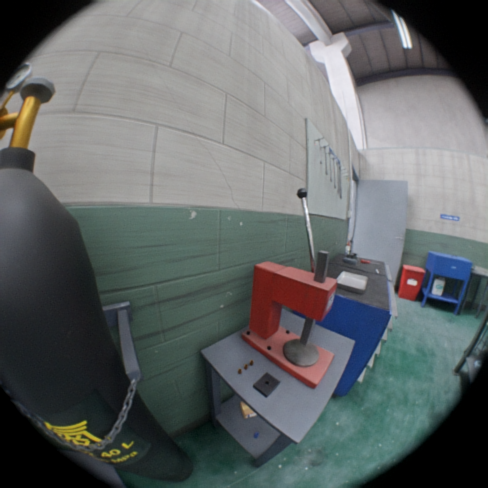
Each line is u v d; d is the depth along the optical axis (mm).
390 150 1901
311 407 245
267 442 361
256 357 436
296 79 663
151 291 352
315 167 855
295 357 387
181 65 283
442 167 1180
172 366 410
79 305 113
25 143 67
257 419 489
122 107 234
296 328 576
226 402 589
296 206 767
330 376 329
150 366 358
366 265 1202
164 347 387
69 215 130
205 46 302
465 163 742
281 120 600
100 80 177
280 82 566
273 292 439
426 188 1513
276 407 261
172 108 308
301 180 774
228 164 452
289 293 396
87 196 234
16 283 50
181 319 418
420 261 1693
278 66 543
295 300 382
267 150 561
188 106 333
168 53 247
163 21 184
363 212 2388
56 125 152
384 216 2107
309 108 787
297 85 673
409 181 1745
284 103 603
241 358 432
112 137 241
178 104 315
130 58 195
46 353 59
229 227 491
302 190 453
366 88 4416
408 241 1871
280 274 418
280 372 372
